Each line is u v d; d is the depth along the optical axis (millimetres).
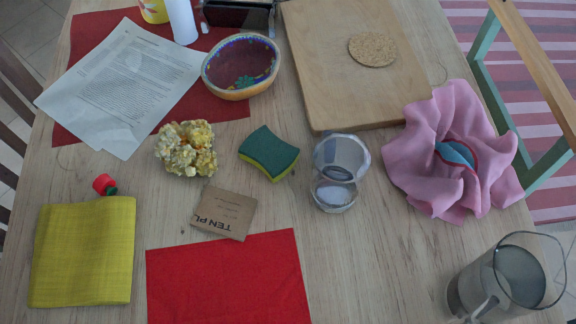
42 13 2029
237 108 755
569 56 1887
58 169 687
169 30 864
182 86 780
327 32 831
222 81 773
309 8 870
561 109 649
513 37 754
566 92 669
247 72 788
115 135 722
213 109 753
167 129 675
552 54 1888
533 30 1976
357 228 637
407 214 650
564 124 644
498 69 1822
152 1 815
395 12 900
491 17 826
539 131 1644
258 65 794
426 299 580
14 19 2013
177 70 802
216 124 737
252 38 784
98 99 765
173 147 654
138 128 730
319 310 573
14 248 611
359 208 655
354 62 788
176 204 656
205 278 594
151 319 562
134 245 619
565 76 1814
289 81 790
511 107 1707
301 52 800
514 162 822
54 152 705
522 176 789
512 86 1770
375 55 790
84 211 638
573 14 2065
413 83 762
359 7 874
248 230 635
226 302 576
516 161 814
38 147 710
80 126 732
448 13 2018
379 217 647
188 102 762
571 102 658
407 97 745
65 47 843
